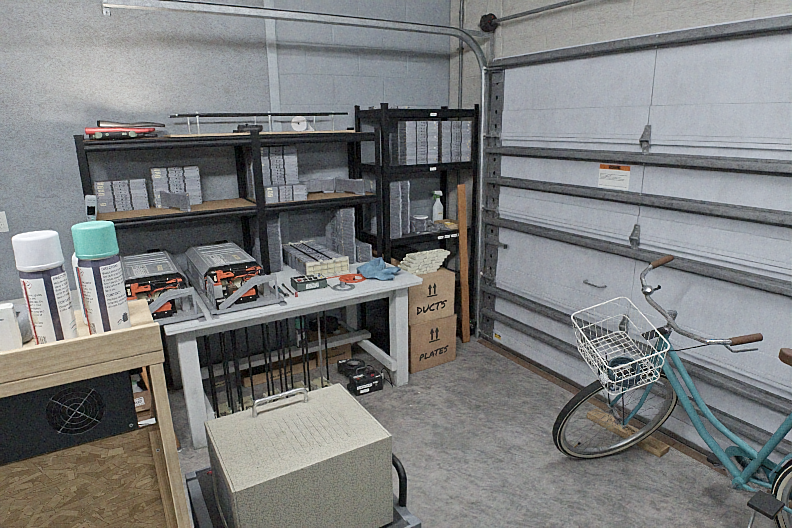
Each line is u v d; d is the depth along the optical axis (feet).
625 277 9.268
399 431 9.253
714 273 7.629
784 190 6.800
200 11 8.118
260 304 8.590
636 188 8.784
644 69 8.301
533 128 10.605
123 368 2.516
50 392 2.496
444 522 7.077
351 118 11.940
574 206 9.999
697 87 7.601
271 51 10.591
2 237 8.911
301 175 11.628
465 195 12.285
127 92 9.427
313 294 9.256
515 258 11.755
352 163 11.965
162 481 2.920
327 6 11.019
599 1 8.996
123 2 7.598
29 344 2.673
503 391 10.587
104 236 2.533
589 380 10.327
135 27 9.240
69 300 2.530
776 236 6.980
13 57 8.391
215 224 10.869
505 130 11.334
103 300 2.587
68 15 8.658
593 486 7.718
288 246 11.535
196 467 8.293
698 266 7.880
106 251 2.551
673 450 8.515
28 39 8.441
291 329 12.362
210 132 10.379
